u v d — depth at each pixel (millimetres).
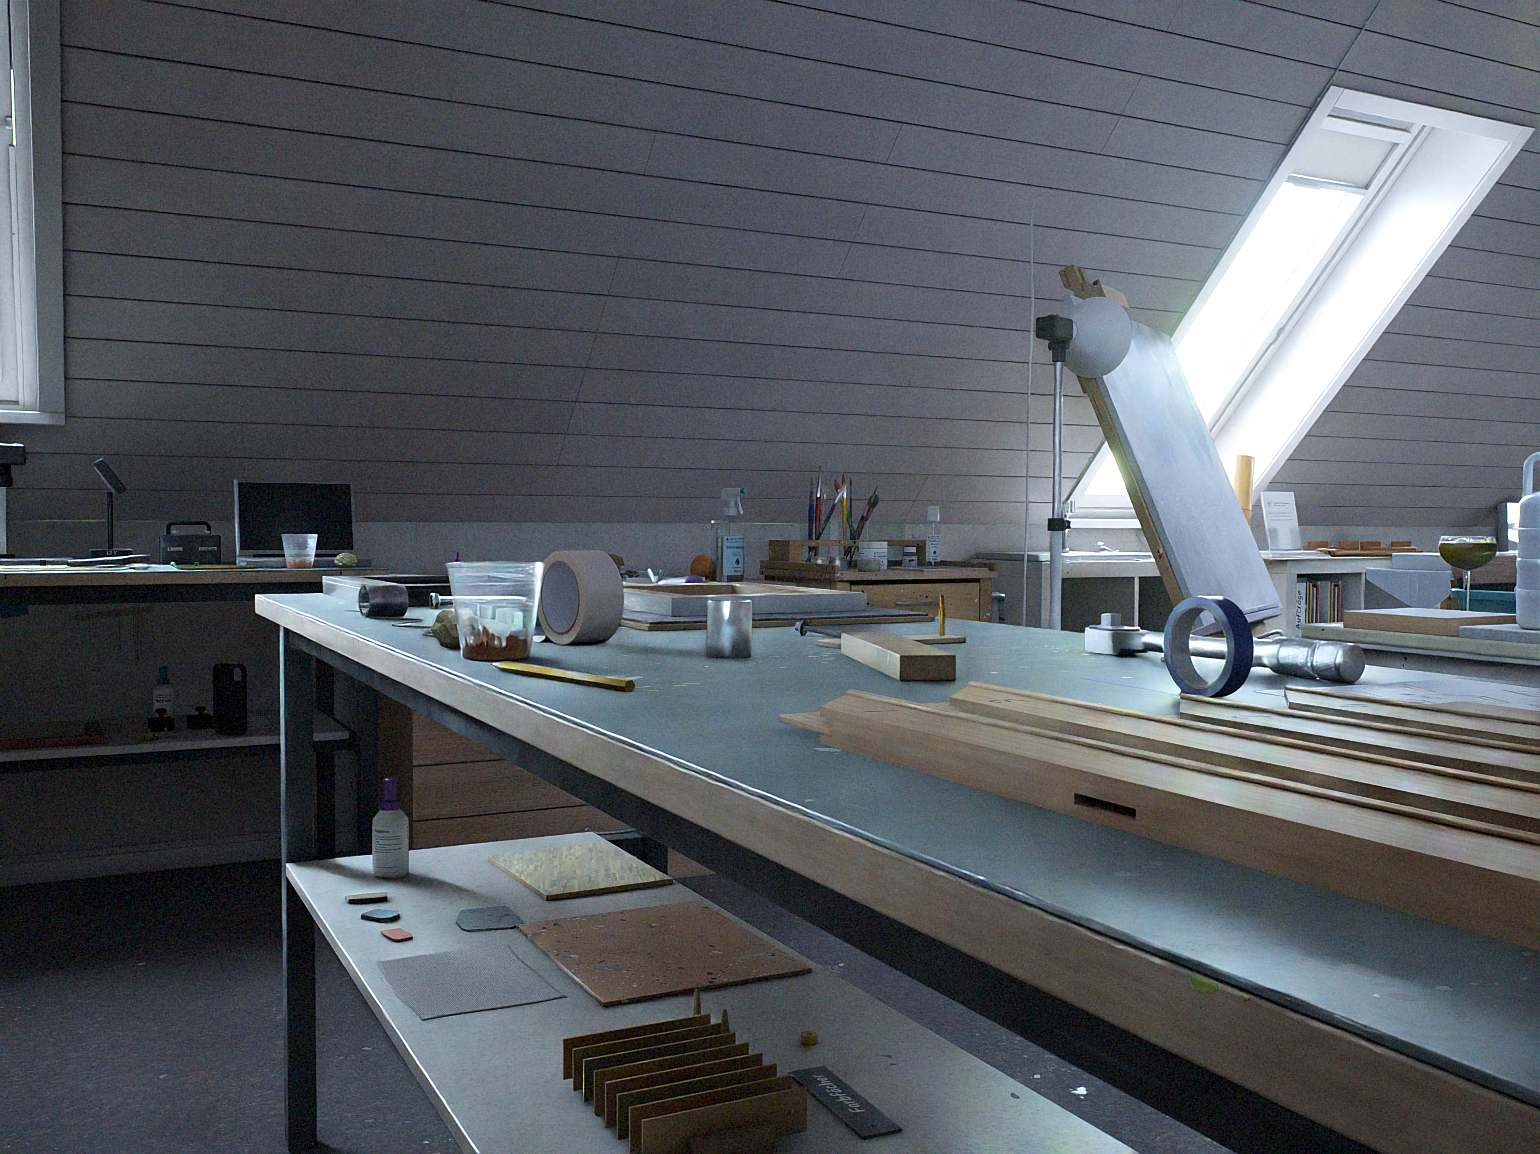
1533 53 3936
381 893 1783
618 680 885
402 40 2836
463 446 3692
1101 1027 434
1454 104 3981
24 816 3426
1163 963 356
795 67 3184
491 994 1424
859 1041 1302
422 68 2893
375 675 1425
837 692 883
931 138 3458
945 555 4652
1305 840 419
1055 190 3720
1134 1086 421
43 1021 2500
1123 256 3990
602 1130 1109
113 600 2844
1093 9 3336
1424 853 383
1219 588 3592
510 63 2949
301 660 1964
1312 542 5099
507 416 3666
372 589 1521
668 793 644
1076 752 549
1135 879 423
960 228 3707
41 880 3440
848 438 4172
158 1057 2336
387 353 3391
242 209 2991
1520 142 4176
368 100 2905
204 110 2807
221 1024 2490
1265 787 478
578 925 1653
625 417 3808
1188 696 714
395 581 2039
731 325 3691
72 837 3476
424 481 3737
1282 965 342
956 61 3316
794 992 1437
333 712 3581
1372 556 5108
